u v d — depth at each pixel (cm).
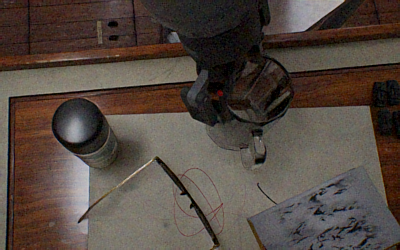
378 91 65.5
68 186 62.6
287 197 62.5
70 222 61.3
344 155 64.3
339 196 59.9
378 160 64.2
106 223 61.2
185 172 63.3
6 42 156.8
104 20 159.9
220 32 34.0
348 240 58.3
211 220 61.5
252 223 58.6
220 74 41.7
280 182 63.1
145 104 66.2
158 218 61.5
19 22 159.1
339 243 58.2
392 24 68.5
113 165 63.4
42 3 161.4
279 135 65.0
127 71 67.6
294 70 68.0
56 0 161.8
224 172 63.4
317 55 68.8
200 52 37.9
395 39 69.7
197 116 44.8
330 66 68.3
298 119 65.7
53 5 161.3
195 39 36.1
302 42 67.8
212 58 38.3
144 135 64.7
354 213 59.3
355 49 69.1
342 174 60.8
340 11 117.9
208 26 31.9
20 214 61.5
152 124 65.2
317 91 67.1
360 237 58.4
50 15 160.1
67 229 61.0
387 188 63.2
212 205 62.1
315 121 65.7
